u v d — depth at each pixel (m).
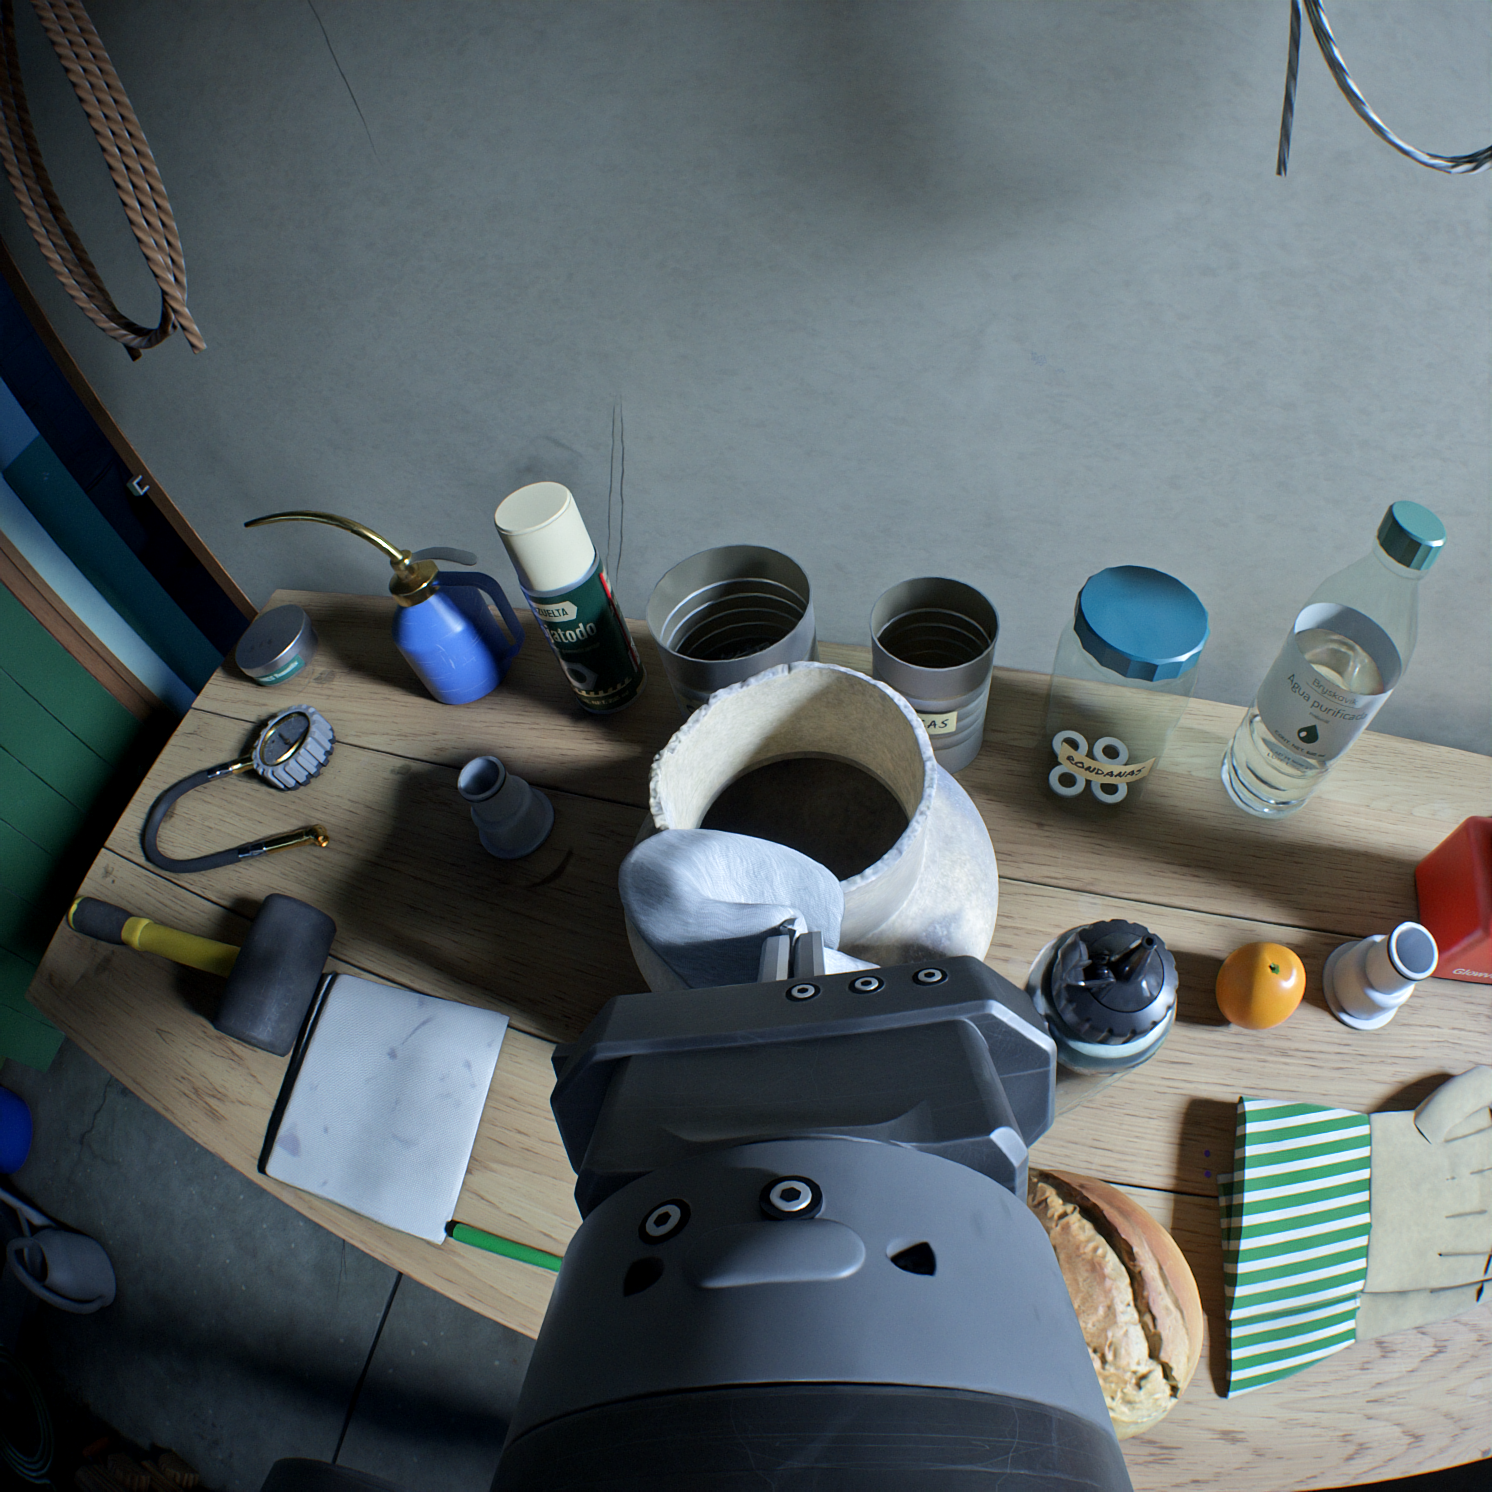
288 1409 0.928
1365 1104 0.331
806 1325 0.073
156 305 0.480
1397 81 0.172
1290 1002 0.338
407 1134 0.404
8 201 0.379
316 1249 1.103
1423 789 0.425
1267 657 0.482
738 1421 0.061
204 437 0.615
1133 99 0.241
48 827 1.297
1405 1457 0.203
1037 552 0.483
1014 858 0.458
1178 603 0.357
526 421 0.515
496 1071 0.431
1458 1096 0.297
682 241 0.372
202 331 0.499
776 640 0.546
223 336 0.500
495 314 0.442
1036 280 0.335
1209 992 0.389
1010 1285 0.083
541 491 0.452
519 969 0.467
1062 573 0.490
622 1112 0.145
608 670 0.537
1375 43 0.163
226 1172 1.196
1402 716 0.471
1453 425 0.293
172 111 0.322
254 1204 1.157
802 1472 0.054
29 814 1.248
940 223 0.326
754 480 0.507
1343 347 0.294
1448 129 0.175
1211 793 0.457
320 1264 1.087
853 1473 0.054
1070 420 0.396
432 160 0.353
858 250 0.351
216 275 0.447
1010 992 0.174
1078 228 0.304
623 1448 0.061
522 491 0.456
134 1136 1.250
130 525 2.499
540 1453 0.065
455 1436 0.906
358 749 0.596
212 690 0.679
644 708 0.570
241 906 0.526
